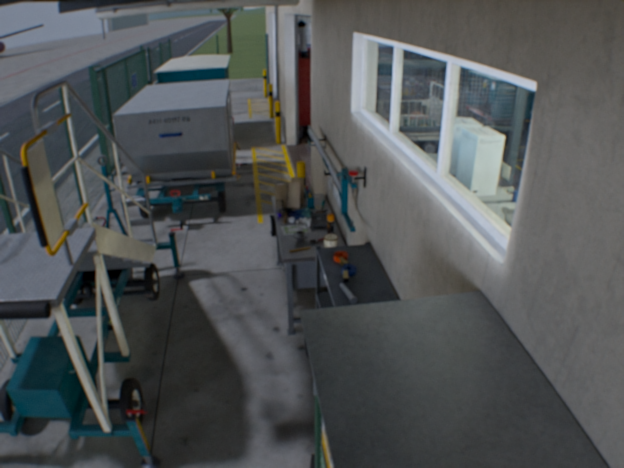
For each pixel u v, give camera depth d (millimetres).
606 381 991
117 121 5670
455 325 1511
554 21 1090
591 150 1027
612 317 979
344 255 3101
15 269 2356
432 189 2162
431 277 2207
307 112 10091
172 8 3049
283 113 10180
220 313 4646
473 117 12730
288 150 9588
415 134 8758
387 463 1032
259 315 4627
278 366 3970
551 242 1236
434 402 1207
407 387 1263
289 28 8767
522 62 1283
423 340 1447
